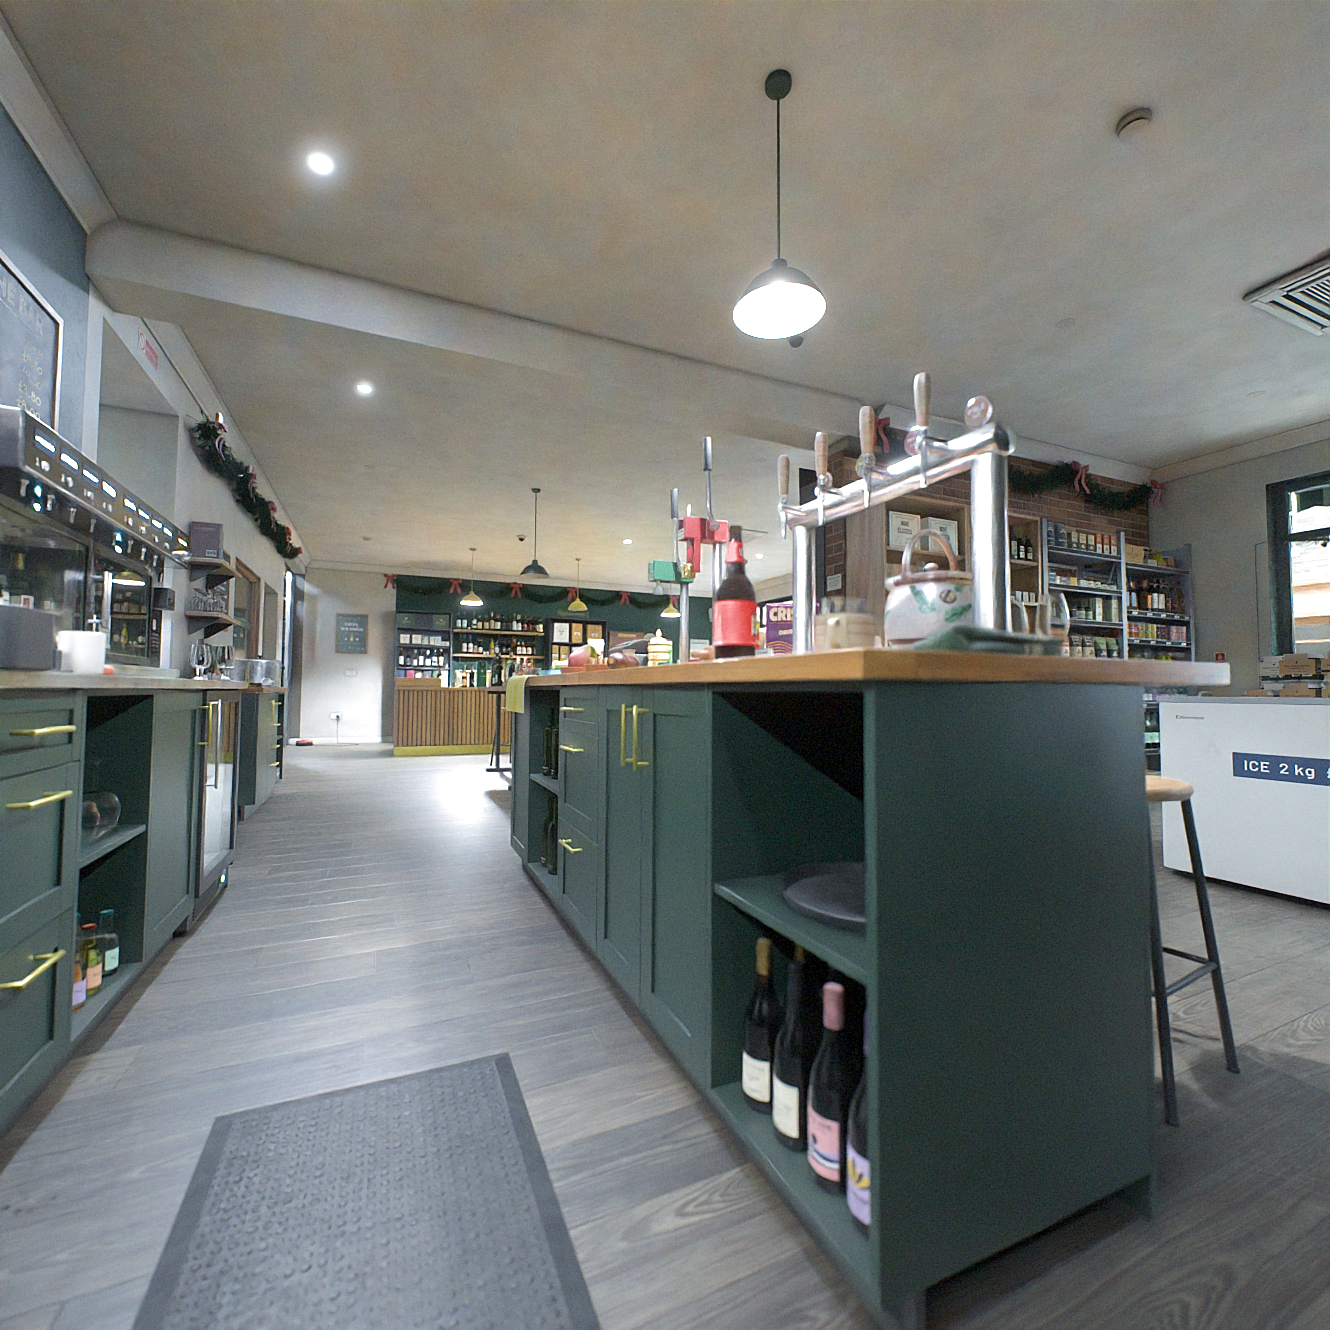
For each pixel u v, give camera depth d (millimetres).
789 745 1313
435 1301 896
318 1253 971
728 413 4004
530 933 2276
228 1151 1183
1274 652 5007
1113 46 1977
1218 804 2872
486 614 10918
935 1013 852
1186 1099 1368
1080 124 2249
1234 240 2819
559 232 2796
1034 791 949
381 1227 1018
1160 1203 1089
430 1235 1004
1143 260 2953
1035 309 3335
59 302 2485
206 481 4524
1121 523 5657
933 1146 841
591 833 1934
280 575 7716
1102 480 5570
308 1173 1131
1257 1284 940
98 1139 1226
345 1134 1230
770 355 3809
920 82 2098
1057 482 5097
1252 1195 1107
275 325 3065
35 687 1126
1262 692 3309
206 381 4143
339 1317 872
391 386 4230
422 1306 888
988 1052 889
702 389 3880
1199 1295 922
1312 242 2828
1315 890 2567
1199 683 1121
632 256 2948
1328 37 1946
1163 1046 1310
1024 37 1952
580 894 2052
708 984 1226
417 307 3218
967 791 892
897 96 2148
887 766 834
